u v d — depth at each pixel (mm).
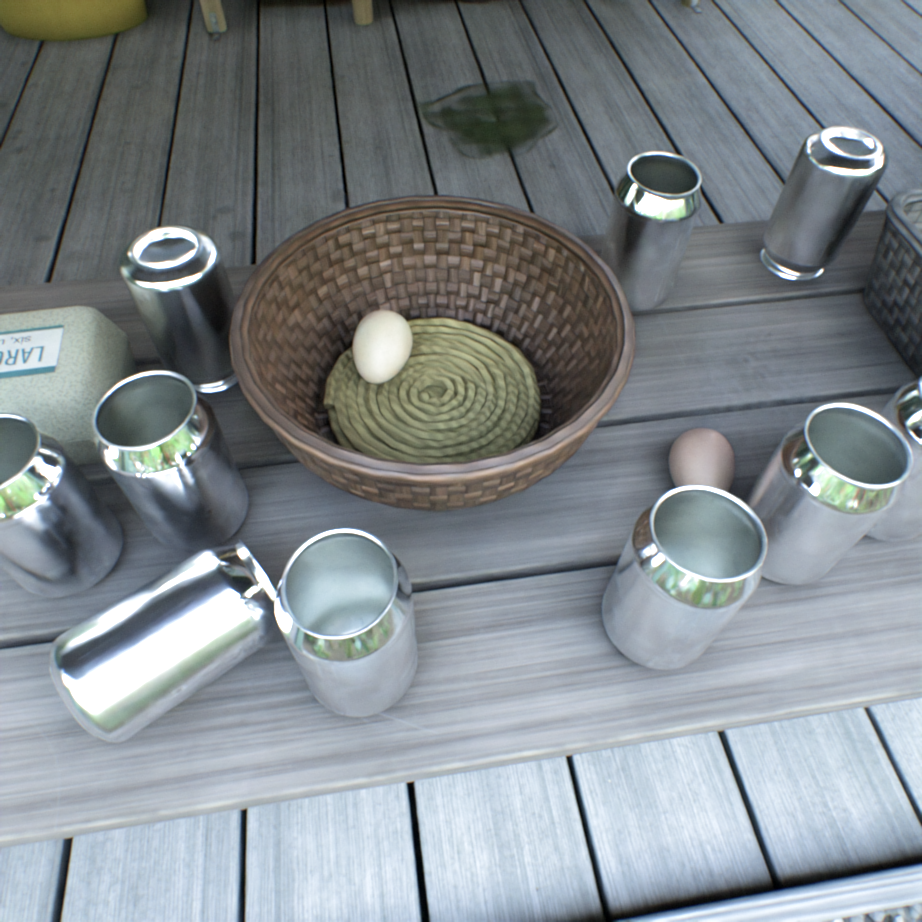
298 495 487
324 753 388
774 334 586
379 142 1227
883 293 574
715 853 590
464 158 1201
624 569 373
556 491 491
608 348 473
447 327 555
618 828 600
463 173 1174
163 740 391
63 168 1169
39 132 1234
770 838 597
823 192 555
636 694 409
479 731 395
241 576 382
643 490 493
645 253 543
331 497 486
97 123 1253
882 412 430
